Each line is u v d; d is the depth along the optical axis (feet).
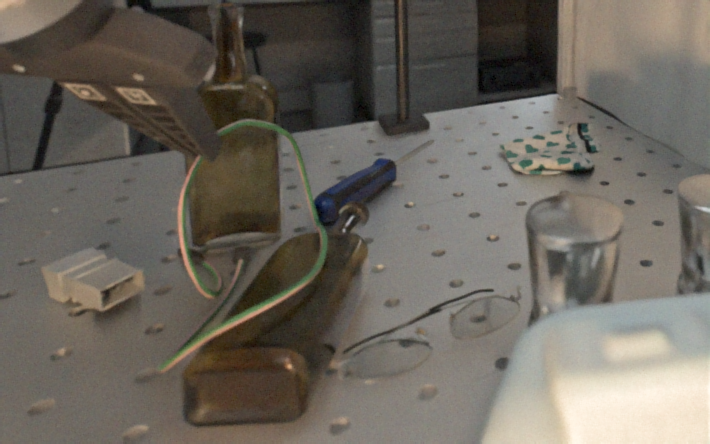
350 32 11.967
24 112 8.062
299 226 1.933
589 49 3.266
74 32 1.118
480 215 2.027
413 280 1.661
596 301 1.088
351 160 2.454
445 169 2.386
